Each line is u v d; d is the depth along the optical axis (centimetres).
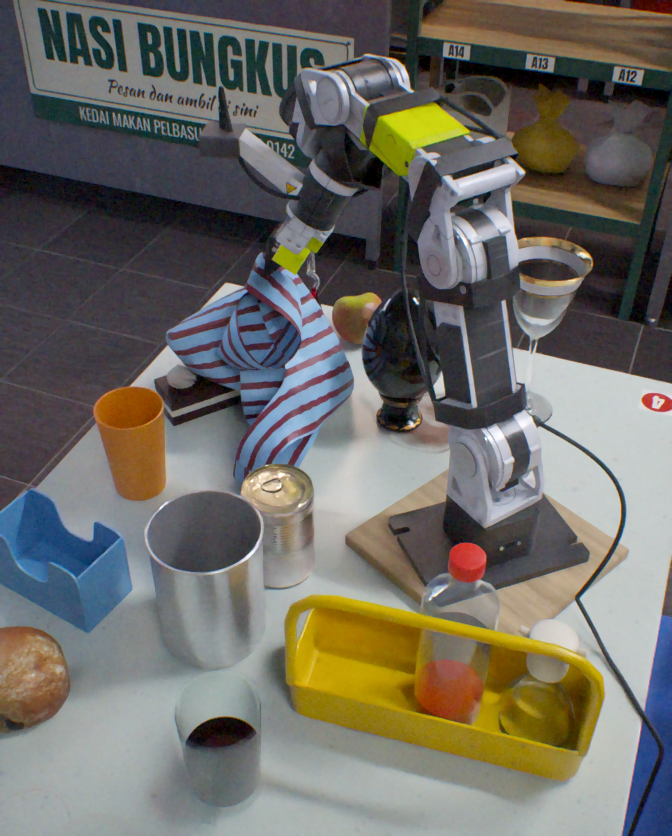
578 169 285.0
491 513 97.9
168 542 95.7
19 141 315.7
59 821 83.2
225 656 94.2
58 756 87.9
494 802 84.9
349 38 254.1
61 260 300.9
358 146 98.1
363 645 96.6
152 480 111.6
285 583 102.7
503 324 94.6
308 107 98.0
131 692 93.1
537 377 132.2
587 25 260.7
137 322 275.2
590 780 86.6
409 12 249.8
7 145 318.5
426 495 112.1
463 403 96.0
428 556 103.7
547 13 268.2
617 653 97.2
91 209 326.5
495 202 90.8
